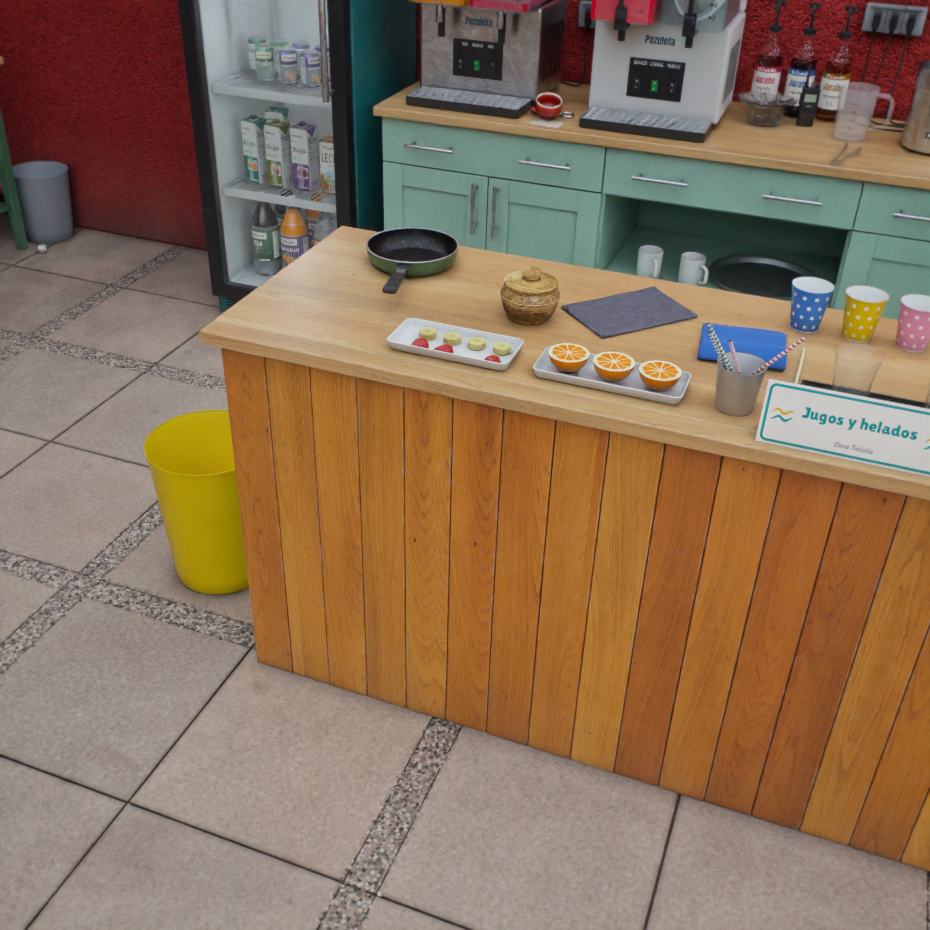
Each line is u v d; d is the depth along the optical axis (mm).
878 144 3123
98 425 3399
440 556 2116
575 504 1926
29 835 2099
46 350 3817
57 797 2178
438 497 2037
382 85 3594
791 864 2084
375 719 2376
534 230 3393
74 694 2419
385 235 2331
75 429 3375
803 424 1675
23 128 4653
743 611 1911
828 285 2029
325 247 2353
